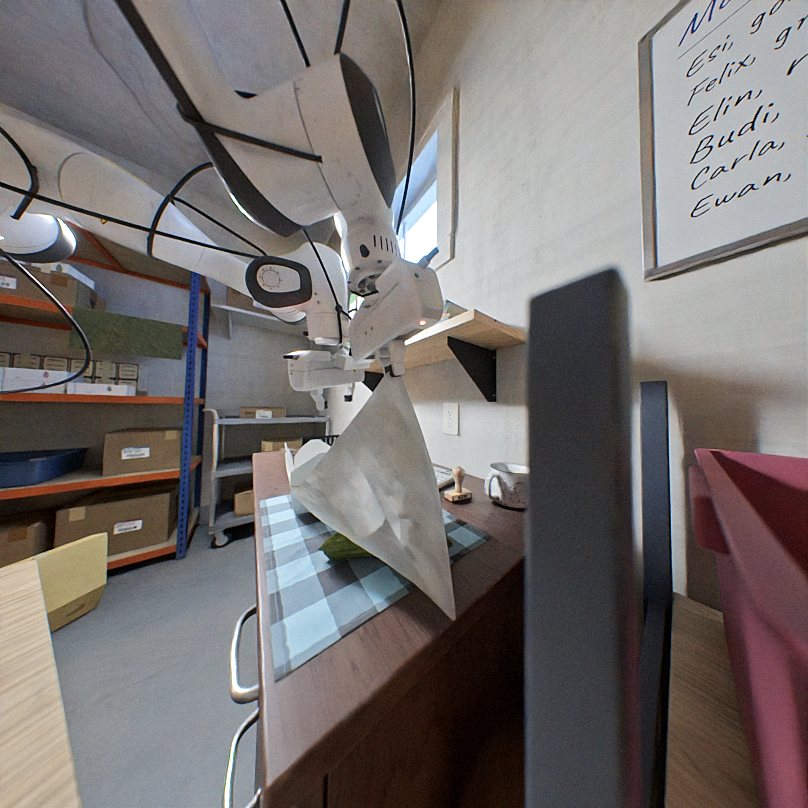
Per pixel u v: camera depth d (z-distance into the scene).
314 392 0.415
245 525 1.642
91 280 1.251
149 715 0.635
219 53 1.013
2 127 0.260
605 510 0.069
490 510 0.441
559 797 0.077
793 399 0.280
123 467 1.187
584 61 0.475
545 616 0.082
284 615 0.212
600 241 0.443
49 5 0.897
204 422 1.679
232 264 0.434
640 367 0.391
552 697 0.079
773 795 0.106
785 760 0.081
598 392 0.072
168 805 0.494
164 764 0.549
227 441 1.765
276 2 0.882
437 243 0.819
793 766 0.073
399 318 0.249
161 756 0.562
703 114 0.337
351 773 0.154
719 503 0.119
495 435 0.617
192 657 0.782
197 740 0.590
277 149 0.189
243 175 0.203
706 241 0.331
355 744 0.147
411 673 0.177
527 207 0.566
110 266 1.410
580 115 0.478
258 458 0.834
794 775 0.073
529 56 0.575
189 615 0.937
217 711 0.646
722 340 0.323
